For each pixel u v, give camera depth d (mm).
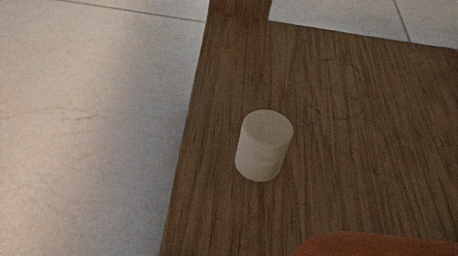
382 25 1139
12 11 971
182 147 423
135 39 959
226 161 418
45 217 634
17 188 661
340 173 427
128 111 804
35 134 738
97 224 637
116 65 889
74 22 973
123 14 1019
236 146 433
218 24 580
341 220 388
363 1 1217
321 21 1113
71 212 645
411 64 574
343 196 407
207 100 474
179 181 395
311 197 402
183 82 880
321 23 1107
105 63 889
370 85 531
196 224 366
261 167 388
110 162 718
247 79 508
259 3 587
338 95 510
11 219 625
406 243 206
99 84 844
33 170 687
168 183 704
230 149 430
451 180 439
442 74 567
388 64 567
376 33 1108
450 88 548
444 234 392
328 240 201
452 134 488
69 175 690
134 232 636
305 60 549
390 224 392
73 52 900
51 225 626
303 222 382
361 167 436
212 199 386
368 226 388
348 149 451
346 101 504
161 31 992
